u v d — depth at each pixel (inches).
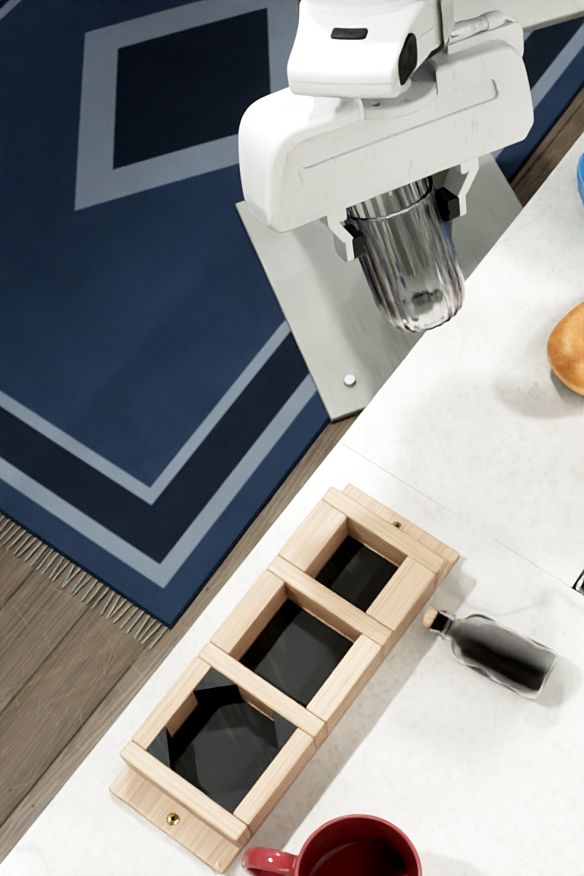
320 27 29.48
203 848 36.04
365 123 31.84
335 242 34.64
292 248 87.49
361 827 34.16
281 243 87.72
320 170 31.99
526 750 37.24
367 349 83.72
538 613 39.09
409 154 32.96
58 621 77.16
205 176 91.21
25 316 86.76
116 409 83.24
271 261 87.10
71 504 80.42
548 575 39.61
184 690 36.79
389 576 39.38
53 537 79.49
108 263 88.31
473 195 88.75
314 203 32.43
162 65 96.18
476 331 43.58
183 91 94.89
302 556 38.44
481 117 33.37
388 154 32.66
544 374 42.73
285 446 81.47
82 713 74.56
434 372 42.96
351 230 34.40
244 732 37.45
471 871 35.76
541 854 35.85
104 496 80.55
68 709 74.70
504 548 40.09
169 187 90.94
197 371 84.18
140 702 38.47
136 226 89.57
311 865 35.37
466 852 36.01
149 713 38.31
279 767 35.66
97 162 92.31
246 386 83.51
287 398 82.97
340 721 37.93
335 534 38.91
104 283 87.60
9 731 74.24
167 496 80.35
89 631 76.79
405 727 37.75
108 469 81.37
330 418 81.90
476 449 41.64
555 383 42.56
